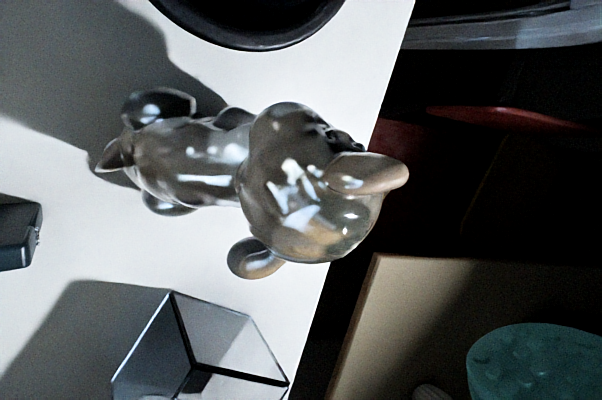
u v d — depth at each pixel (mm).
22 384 252
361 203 130
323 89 277
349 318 1865
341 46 272
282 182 126
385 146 1009
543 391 70
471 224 1292
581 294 1123
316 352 1603
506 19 528
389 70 297
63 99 208
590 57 1521
